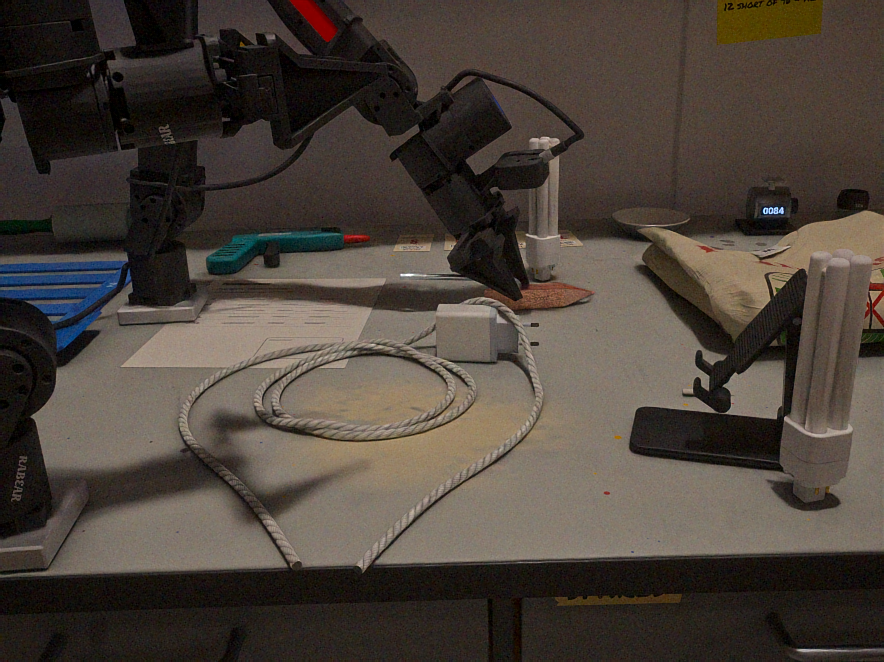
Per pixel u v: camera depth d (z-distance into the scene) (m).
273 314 0.954
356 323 0.919
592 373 0.780
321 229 1.196
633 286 1.010
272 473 0.630
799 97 1.297
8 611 0.532
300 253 1.187
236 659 0.562
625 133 1.313
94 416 0.727
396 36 1.261
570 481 0.607
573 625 0.586
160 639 0.587
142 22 0.497
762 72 1.283
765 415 0.693
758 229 1.204
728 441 0.639
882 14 1.257
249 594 0.529
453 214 0.893
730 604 0.581
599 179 1.337
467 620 0.584
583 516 0.566
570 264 1.101
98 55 0.476
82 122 0.478
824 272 0.521
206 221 1.356
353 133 1.309
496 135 0.872
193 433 0.693
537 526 0.557
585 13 1.252
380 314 0.945
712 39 1.266
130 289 1.056
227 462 0.647
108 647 0.589
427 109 0.860
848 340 0.529
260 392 0.748
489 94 0.848
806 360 0.546
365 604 0.579
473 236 0.898
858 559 0.524
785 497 0.581
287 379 0.773
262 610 0.580
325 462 0.642
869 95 1.297
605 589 0.530
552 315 0.926
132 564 0.532
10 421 0.504
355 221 1.358
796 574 0.527
